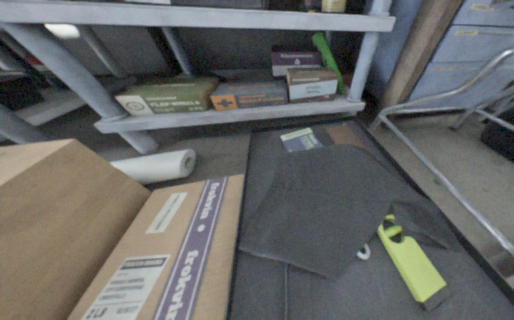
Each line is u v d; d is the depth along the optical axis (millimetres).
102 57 742
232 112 471
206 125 648
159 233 266
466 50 494
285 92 491
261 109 492
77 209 243
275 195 295
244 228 249
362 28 381
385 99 642
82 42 1002
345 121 526
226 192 333
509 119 527
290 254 202
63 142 242
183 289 211
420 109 567
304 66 671
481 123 731
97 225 267
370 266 215
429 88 574
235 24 322
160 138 570
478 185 445
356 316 178
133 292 209
